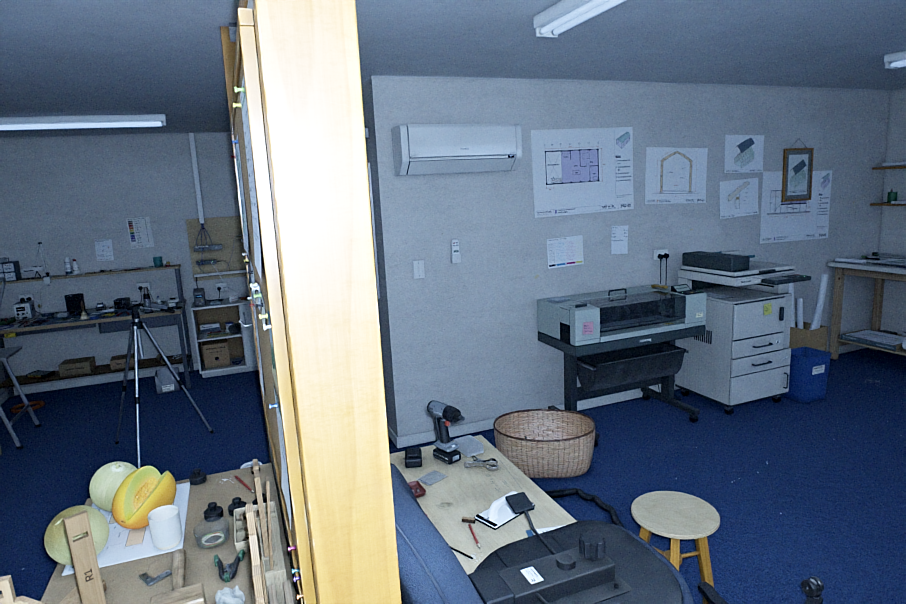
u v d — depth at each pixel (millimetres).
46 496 3460
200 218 5782
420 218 3723
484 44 2861
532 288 4098
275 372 860
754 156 4643
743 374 4073
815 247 5064
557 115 3956
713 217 4589
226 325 5968
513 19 2457
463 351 3982
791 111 4716
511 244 3985
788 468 3337
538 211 4014
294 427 793
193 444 4135
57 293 5457
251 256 1429
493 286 3986
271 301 755
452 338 3937
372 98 3511
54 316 5265
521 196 3955
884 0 2374
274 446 1478
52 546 1454
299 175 648
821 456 3452
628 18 2519
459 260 3833
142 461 3893
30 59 2600
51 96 3460
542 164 3972
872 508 2879
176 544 1592
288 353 775
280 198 644
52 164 5279
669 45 3061
